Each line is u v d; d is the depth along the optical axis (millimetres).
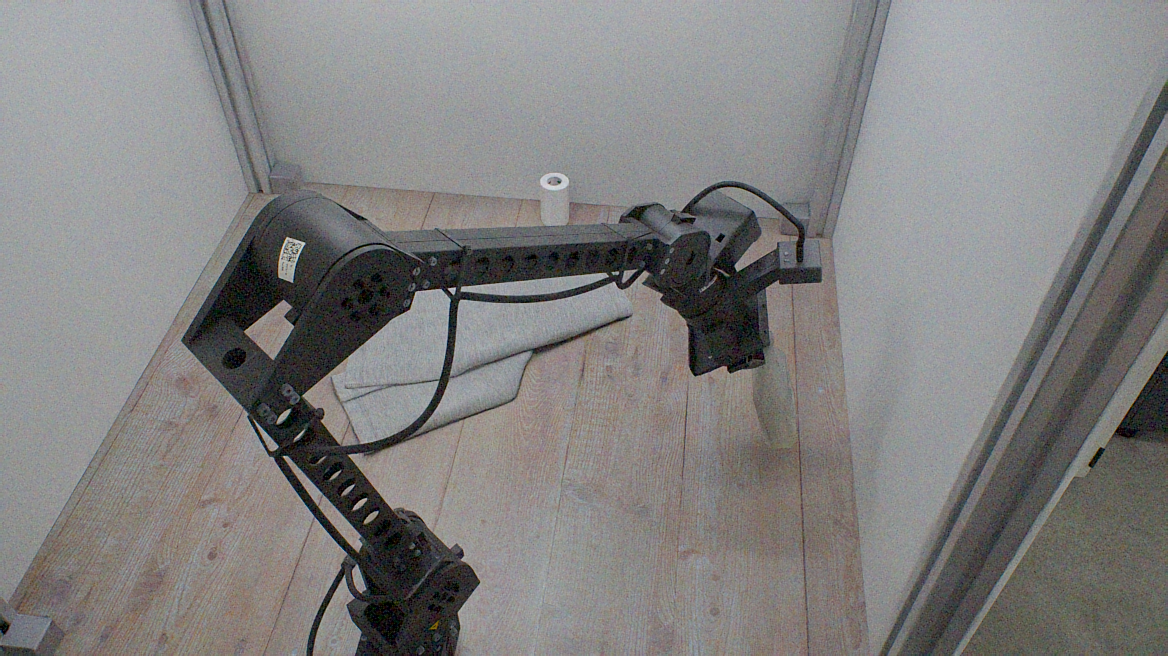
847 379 1259
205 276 1412
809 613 1041
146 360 1285
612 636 1022
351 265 576
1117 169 455
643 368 1288
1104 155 561
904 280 1005
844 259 1357
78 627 1027
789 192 1470
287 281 590
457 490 1151
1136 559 2092
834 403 1247
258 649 1011
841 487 1156
